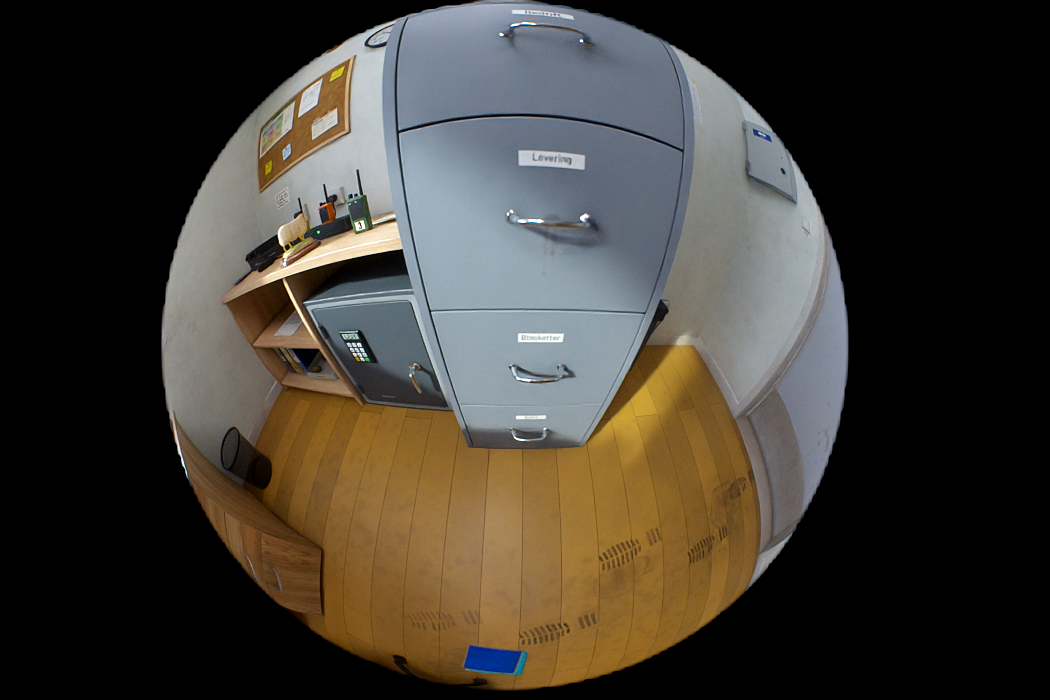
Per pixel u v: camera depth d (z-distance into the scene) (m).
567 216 0.289
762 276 0.586
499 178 0.256
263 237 0.746
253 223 0.626
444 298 0.395
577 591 0.419
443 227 0.306
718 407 0.878
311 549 0.372
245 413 0.682
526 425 0.708
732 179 0.489
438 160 0.235
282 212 0.682
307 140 0.445
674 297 1.028
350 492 0.674
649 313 0.395
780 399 0.525
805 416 0.291
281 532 0.316
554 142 0.215
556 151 0.224
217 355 0.495
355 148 0.567
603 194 0.259
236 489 0.306
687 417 0.876
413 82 0.139
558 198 0.271
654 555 0.456
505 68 0.134
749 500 0.436
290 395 1.013
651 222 0.276
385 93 0.143
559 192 0.265
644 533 0.538
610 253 0.322
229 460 0.436
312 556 0.354
